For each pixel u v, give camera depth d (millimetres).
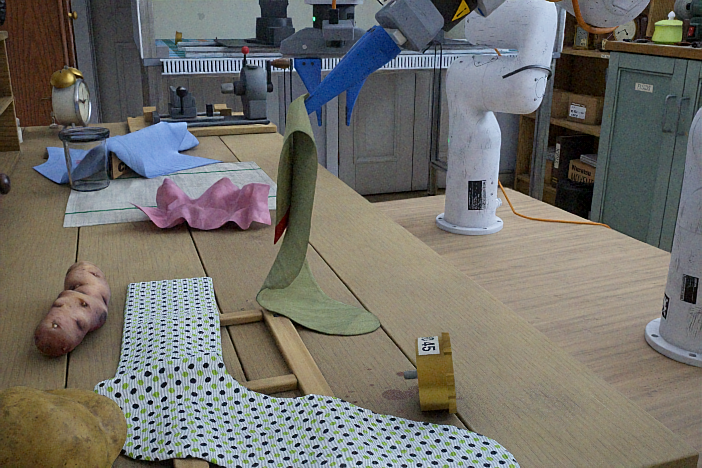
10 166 1143
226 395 491
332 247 808
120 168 1100
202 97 3459
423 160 3850
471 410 490
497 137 1238
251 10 3235
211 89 3459
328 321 617
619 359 829
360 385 521
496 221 1309
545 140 2719
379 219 913
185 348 553
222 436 450
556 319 932
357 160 3720
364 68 522
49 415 375
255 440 450
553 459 439
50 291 681
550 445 452
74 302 570
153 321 595
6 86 1222
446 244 1213
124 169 1110
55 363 548
